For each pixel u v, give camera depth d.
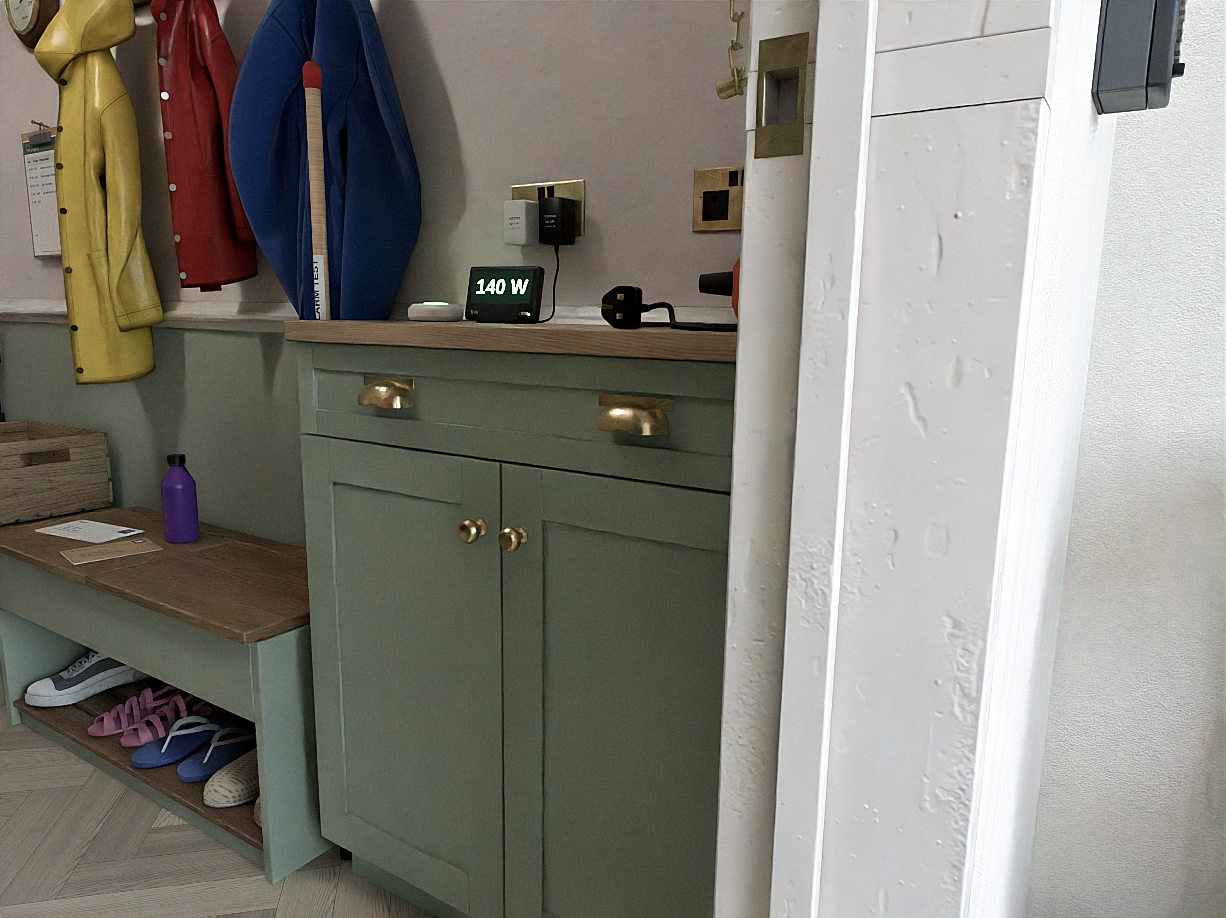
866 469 0.515
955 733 0.508
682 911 0.999
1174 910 0.994
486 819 1.156
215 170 1.612
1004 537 0.494
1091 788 1.025
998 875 0.704
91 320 1.904
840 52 0.476
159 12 1.629
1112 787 1.012
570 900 1.097
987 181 0.456
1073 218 0.633
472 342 1.024
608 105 1.257
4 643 1.894
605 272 1.302
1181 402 0.920
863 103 0.474
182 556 1.707
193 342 1.940
